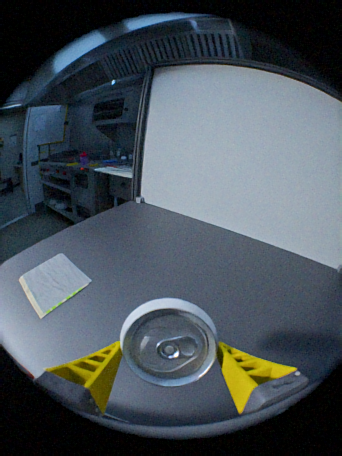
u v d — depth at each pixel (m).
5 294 0.304
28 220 2.097
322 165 0.581
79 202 1.699
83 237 0.698
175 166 0.962
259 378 0.052
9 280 0.361
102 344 0.316
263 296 0.523
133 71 1.444
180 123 0.849
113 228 0.804
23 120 2.852
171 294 0.507
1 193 3.054
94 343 0.311
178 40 0.893
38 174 2.216
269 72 0.502
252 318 0.439
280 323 0.412
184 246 0.751
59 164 1.696
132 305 0.447
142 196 1.146
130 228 0.826
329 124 0.465
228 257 0.716
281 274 0.636
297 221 0.748
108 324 0.373
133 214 0.968
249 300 0.506
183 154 0.914
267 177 0.755
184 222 0.959
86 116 2.193
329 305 0.445
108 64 1.318
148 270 0.589
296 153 0.636
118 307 0.430
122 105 1.762
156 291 0.509
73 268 0.518
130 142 2.042
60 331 0.304
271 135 0.665
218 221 0.964
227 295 0.523
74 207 1.768
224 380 0.263
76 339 0.303
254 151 0.738
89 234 0.727
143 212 1.008
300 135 0.587
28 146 1.788
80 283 0.468
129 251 0.667
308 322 0.395
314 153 0.583
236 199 0.872
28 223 2.022
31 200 2.234
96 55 1.135
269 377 0.052
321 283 0.575
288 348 0.322
